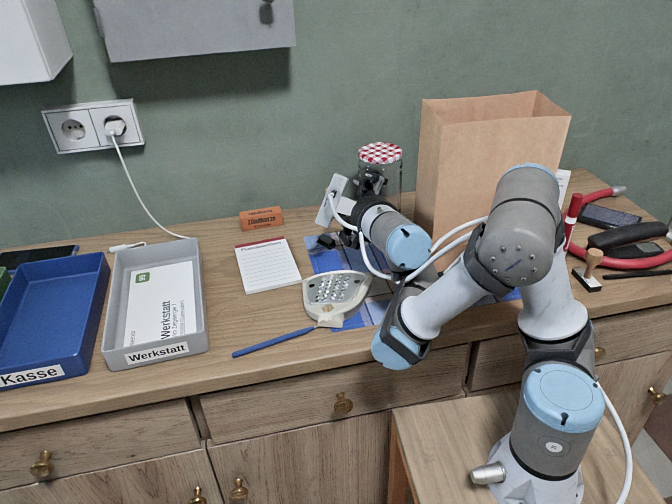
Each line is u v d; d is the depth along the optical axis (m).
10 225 0.978
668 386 1.699
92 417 0.724
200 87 0.905
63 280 0.900
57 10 0.787
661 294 0.825
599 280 0.855
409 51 0.950
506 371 0.880
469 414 0.808
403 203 1.088
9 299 0.816
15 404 0.684
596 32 1.010
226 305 0.835
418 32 0.933
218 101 0.927
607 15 0.994
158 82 0.885
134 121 0.896
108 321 0.755
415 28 0.928
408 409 0.820
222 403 0.767
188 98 0.912
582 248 0.897
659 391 1.040
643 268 0.860
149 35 0.772
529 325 0.673
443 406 0.823
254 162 1.012
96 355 0.753
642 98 1.126
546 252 0.499
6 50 0.677
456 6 0.921
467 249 0.562
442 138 0.668
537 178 0.585
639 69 1.081
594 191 1.102
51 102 0.866
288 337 0.761
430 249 0.738
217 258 0.945
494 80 1.022
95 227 1.019
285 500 0.969
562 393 0.589
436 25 0.933
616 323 0.869
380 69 0.958
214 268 0.919
